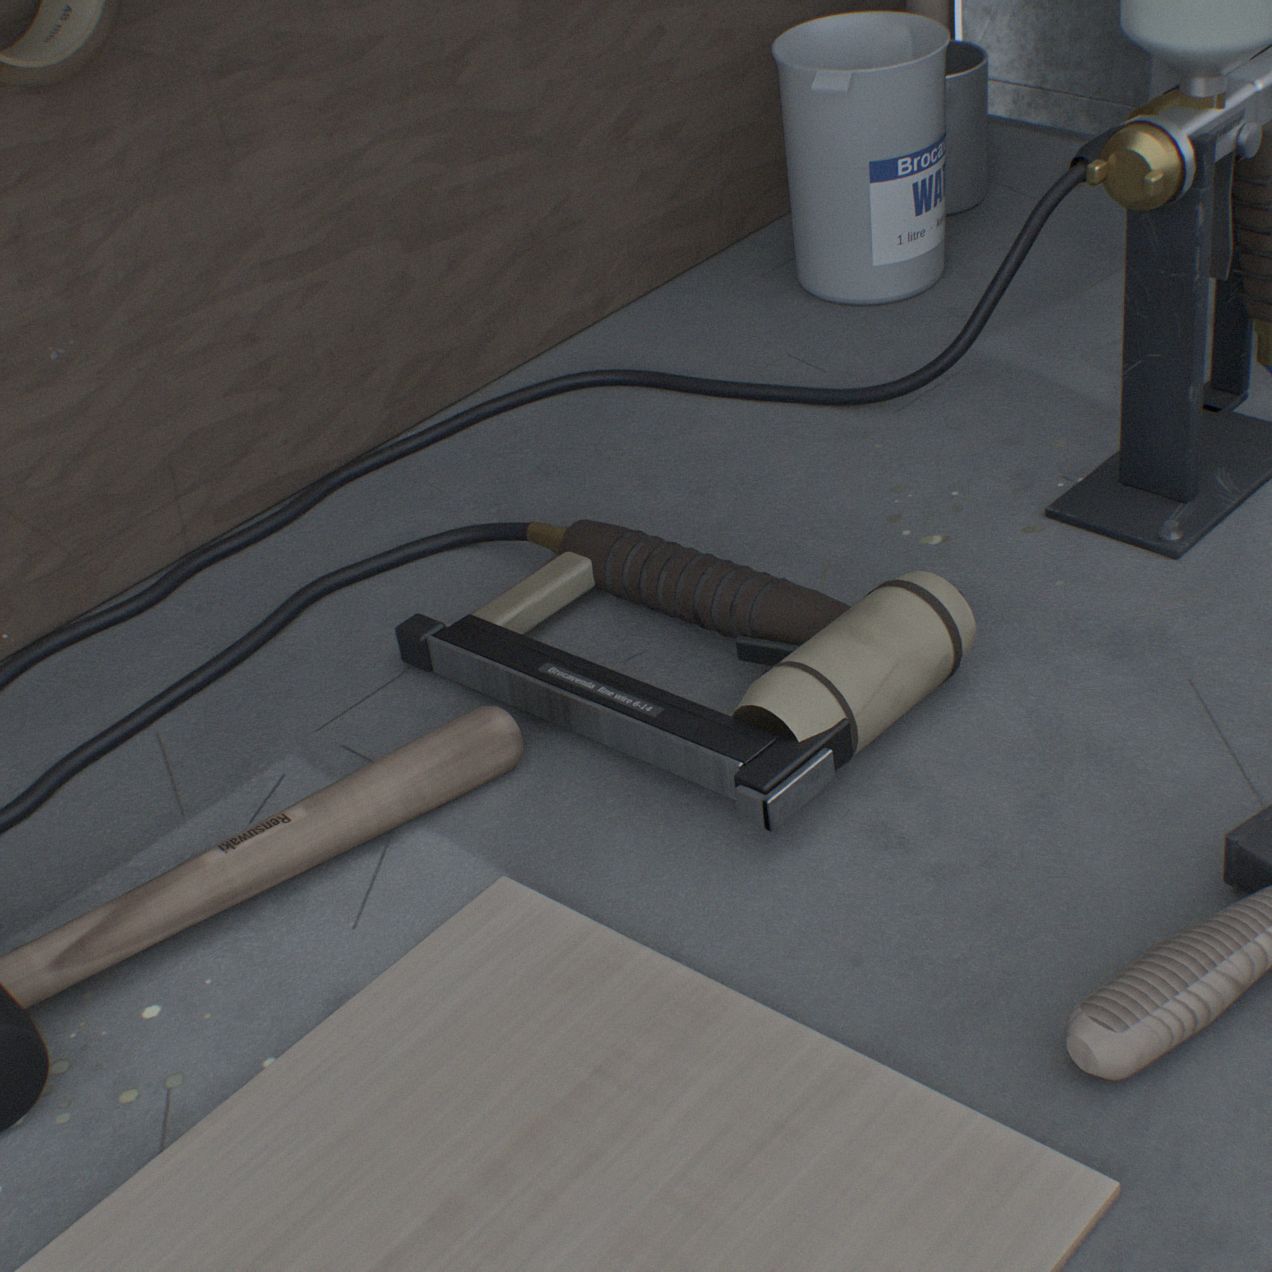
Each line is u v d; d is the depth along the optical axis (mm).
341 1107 816
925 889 894
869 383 1275
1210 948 801
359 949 900
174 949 912
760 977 861
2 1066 814
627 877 921
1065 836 913
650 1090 807
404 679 1064
